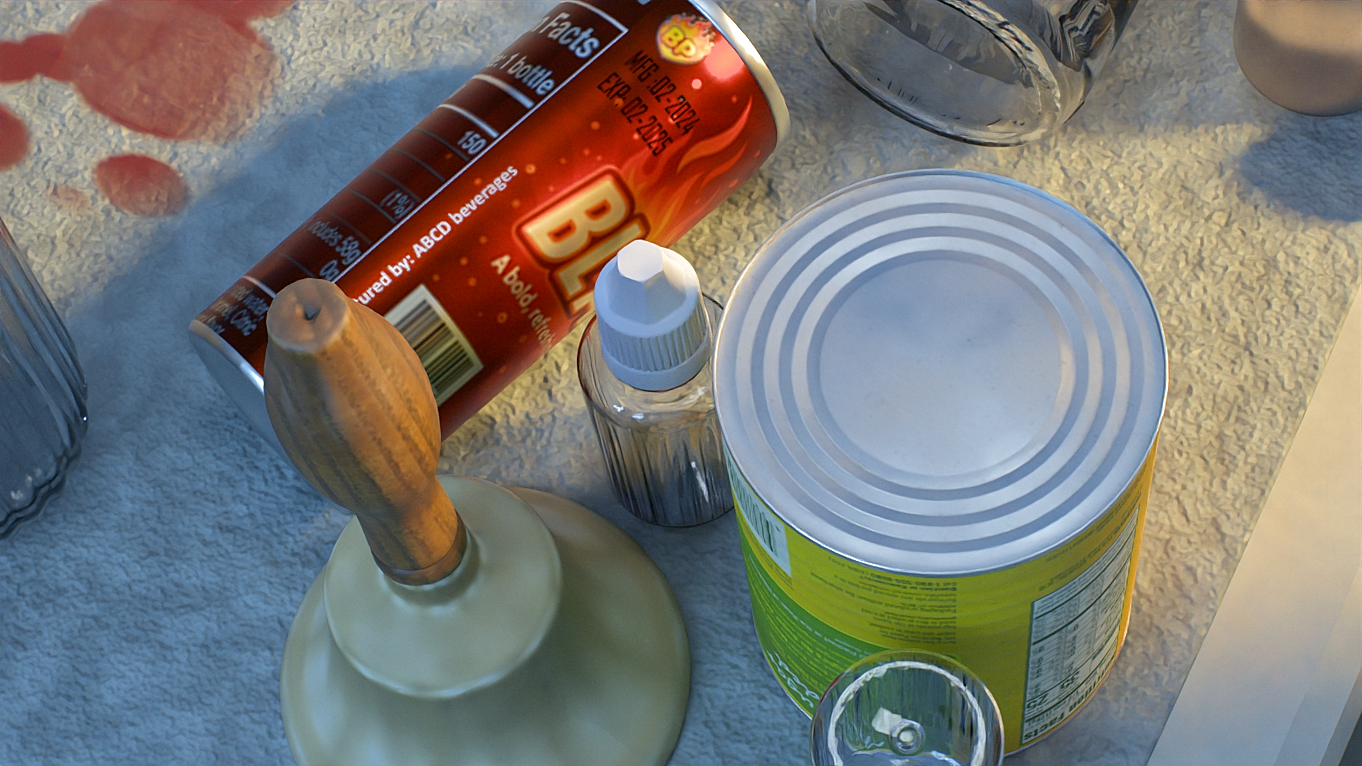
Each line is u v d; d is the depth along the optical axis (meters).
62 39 0.624
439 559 0.474
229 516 0.566
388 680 0.491
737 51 0.550
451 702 0.492
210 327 0.532
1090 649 0.502
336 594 0.497
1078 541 0.443
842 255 0.467
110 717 0.549
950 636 0.464
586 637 0.513
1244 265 0.572
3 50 0.624
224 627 0.555
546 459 0.566
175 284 0.592
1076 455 0.446
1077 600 0.470
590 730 0.520
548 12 0.566
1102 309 0.457
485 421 0.571
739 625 0.546
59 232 0.601
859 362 0.457
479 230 0.533
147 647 0.555
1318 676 0.532
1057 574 0.451
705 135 0.549
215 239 0.597
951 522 0.443
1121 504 0.447
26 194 0.607
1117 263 0.461
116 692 0.551
